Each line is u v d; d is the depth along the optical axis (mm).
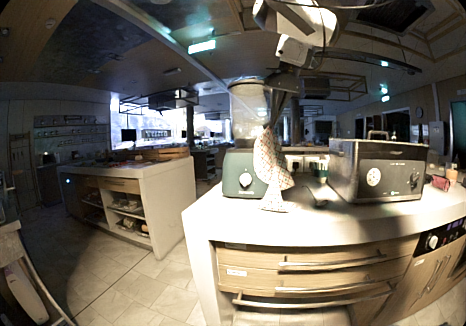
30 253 816
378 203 431
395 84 2647
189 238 495
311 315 781
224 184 591
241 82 537
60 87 2085
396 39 1124
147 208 1354
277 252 465
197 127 11131
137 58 2017
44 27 465
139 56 1972
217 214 474
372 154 402
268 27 261
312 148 3383
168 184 1671
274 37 1797
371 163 406
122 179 1423
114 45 1477
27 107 1691
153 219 1414
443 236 278
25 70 786
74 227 1761
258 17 247
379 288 491
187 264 1430
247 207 517
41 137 2183
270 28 263
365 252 395
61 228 1627
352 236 373
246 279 509
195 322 799
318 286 451
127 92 3531
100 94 3398
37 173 2128
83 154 3679
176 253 1592
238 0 1068
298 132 5314
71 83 2002
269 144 517
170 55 2159
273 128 498
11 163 1380
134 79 2826
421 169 348
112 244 1588
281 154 497
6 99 951
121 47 1582
